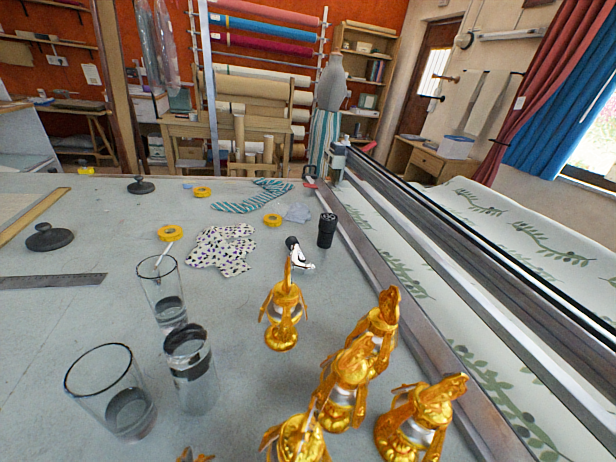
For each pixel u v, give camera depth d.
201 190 0.937
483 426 0.367
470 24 2.537
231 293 0.553
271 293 0.399
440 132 2.964
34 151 2.002
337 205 0.894
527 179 2.099
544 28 1.907
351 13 3.305
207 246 0.652
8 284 0.497
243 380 0.405
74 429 0.328
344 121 4.101
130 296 0.513
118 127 1.718
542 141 1.837
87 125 3.302
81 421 0.336
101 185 0.888
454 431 0.382
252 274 0.610
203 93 1.988
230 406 0.373
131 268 0.577
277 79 3.362
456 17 2.834
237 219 0.813
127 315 0.476
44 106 2.662
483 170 2.201
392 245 0.798
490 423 0.363
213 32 2.937
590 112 1.604
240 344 0.456
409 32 3.404
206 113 1.966
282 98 2.046
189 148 2.269
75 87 3.056
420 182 3.089
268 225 0.800
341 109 3.989
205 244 0.656
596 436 0.358
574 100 1.667
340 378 0.302
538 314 0.410
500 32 2.219
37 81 2.943
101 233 0.668
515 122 1.938
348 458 0.339
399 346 0.494
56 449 0.311
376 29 3.270
